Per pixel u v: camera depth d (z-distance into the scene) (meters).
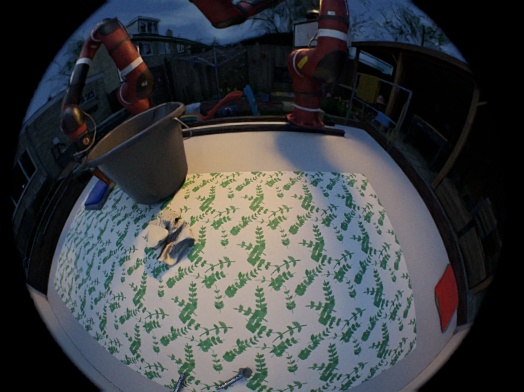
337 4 0.119
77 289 0.162
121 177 0.262
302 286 0.263
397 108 3.665
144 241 0.323
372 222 0.351
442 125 2.110
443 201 1.147
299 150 0.581
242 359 0.165
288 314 0.227
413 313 0.154
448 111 1.516
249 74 3.696
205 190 0.441
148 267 0.278
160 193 0.375
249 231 0.351
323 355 0.159
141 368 0.096
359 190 0.433
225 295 0.254
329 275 0.273
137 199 0.353
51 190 0.909
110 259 0.271
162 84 3.543
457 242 0.722
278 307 0.238
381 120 1.431
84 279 0.199
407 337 0.115
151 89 0.431
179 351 0.160
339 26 0.190
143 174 0.294
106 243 0.302
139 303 0.214
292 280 0.273
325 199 0.411
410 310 0.164
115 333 0.136
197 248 0.321
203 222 0.368
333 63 0.307
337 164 0.524
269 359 0.165
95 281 0.212
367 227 0.342
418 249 0.269
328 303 0.233
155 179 0.332
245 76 3.748
